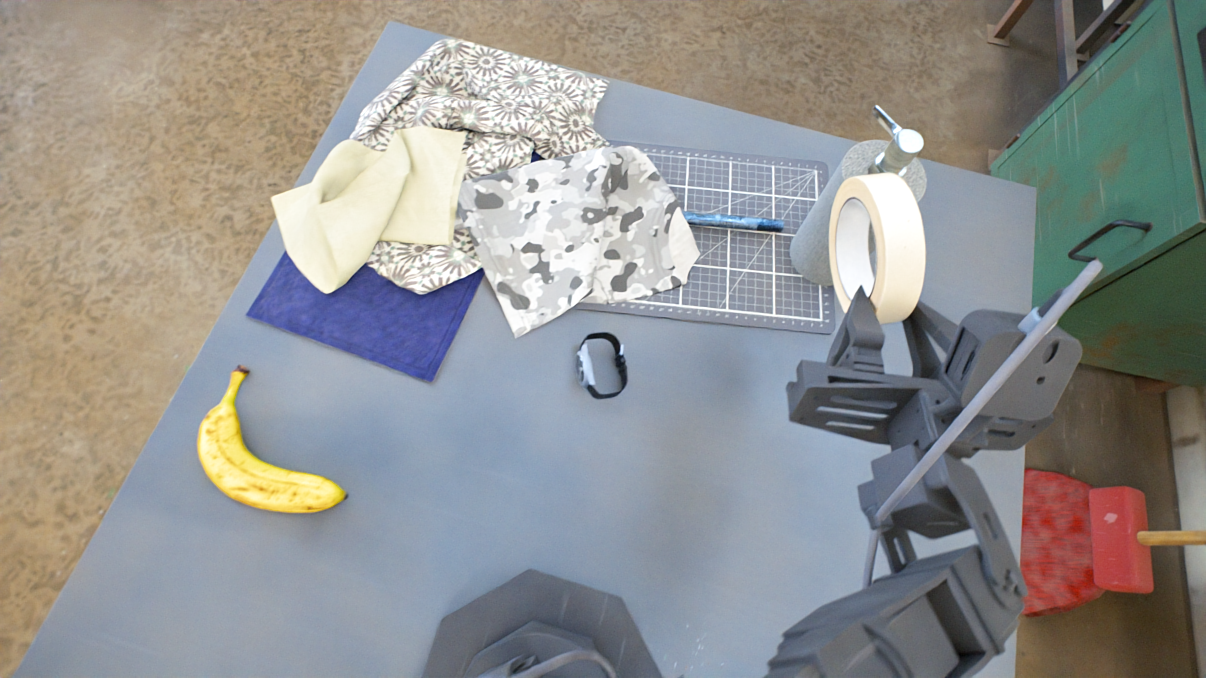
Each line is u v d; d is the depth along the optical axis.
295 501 0.560
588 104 0.772
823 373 0.393
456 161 0.705
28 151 1.544
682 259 0.689
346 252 0.646
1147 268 0.995
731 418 0.635
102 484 1.262
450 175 0.696
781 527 0.597
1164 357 1.224
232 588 0.563
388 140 0.737
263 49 1.685
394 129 0.743
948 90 1.709
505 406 0.632
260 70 1.659
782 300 0.682
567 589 0.562
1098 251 1.073
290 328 0.651
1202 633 1.201
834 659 0.242
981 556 0.321
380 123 0.742
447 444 0.616
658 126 0.766
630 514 0.597
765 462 0.619
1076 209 1.154
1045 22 1.814
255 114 1.606
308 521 0.586
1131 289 1.053
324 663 0.543
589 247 0.677
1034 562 1.208
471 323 0.663
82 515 1.239
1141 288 1.045
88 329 1.381
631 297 0.676
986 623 0.291
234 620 0.553
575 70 0.794
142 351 1.366
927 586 0.286
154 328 1.386
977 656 0.285
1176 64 0.990
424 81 0.772
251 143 1.573
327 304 0.662
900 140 0.520
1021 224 0.731
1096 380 1.412
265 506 0.561
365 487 0.598
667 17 1.774
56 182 1.514
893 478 0.353
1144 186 1.002
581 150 0.736
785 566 0.584
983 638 0.287
